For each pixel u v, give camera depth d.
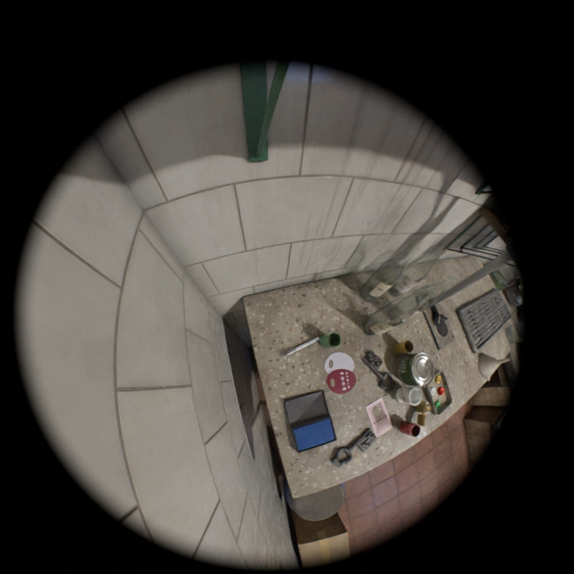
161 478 0.101
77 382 0.067
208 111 0.098
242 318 0.686
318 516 0.485
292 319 0.477
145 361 0.148
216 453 0.230
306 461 0.337
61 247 0.065
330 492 0.536
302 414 0.382
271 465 0.720
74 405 0.059
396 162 0.175
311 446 0.341
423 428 0.339
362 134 0.138
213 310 0.505
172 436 0.146
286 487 0.621
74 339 0.072
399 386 0.395
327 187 0.222
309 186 0.217
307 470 0.327
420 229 0.353
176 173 0.152
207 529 0.109
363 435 0.347
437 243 0.438
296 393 0.405
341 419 0.374
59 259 0.064
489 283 0.538
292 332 0.464
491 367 0.342
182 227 0.233
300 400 0.395
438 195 0.234
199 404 0.242
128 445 0.087
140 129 0.090
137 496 0.069
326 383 0.411
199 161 0.148
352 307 0.488
